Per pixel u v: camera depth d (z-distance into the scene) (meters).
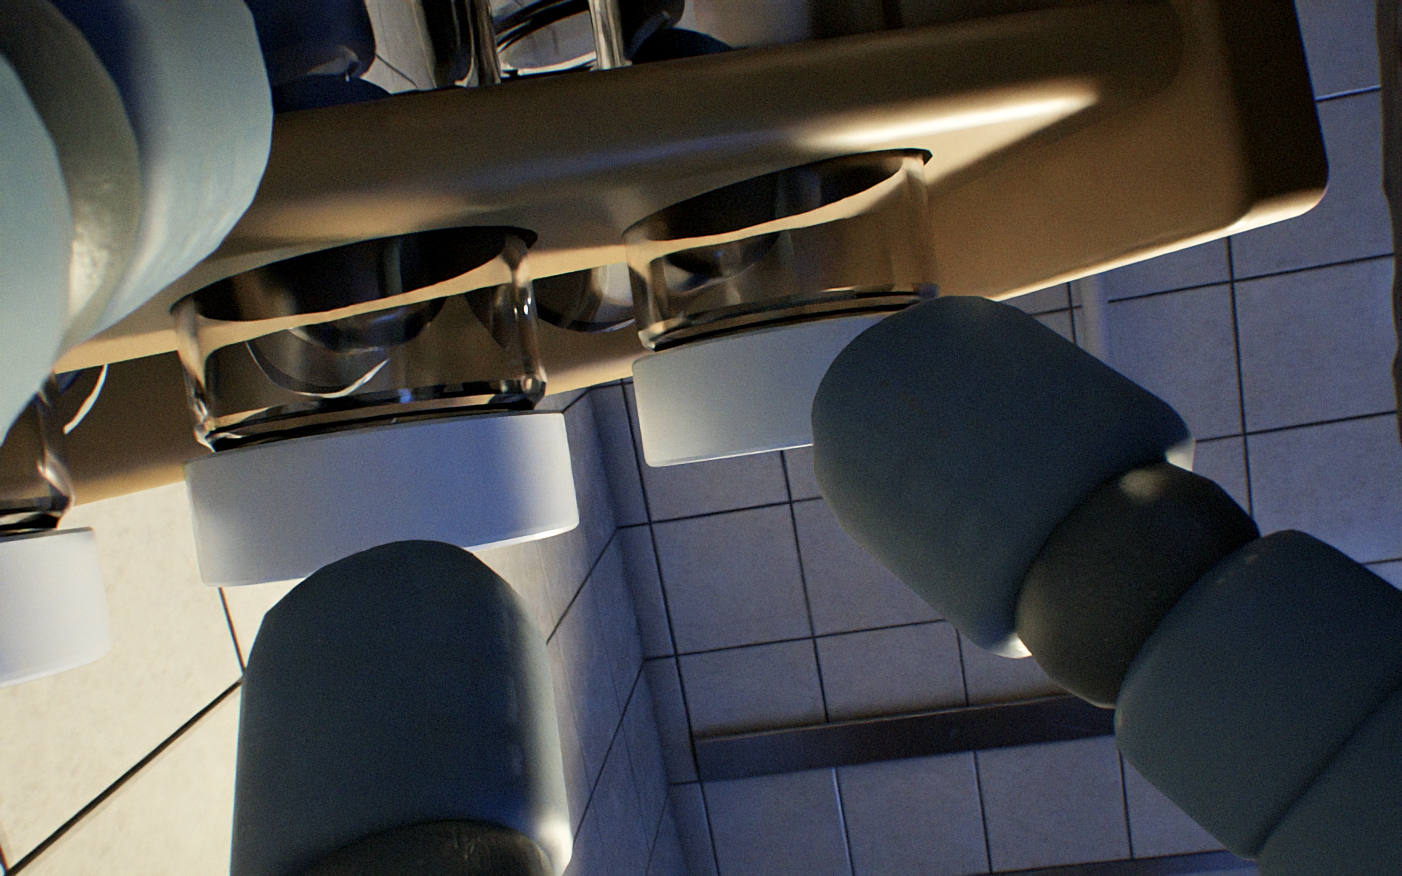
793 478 1.259
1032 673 1.281
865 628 1.291
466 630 0.088
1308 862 0.073
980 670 1.287
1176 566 0.081
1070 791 1.309
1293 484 1.204
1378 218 1.136
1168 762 0.080
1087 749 1.295
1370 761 0.071
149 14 0.052
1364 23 1.098
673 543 1.290
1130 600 0.082
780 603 1.294
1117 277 1.175
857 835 1.349
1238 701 0.075
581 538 1.125
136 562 0.449
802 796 1.345
